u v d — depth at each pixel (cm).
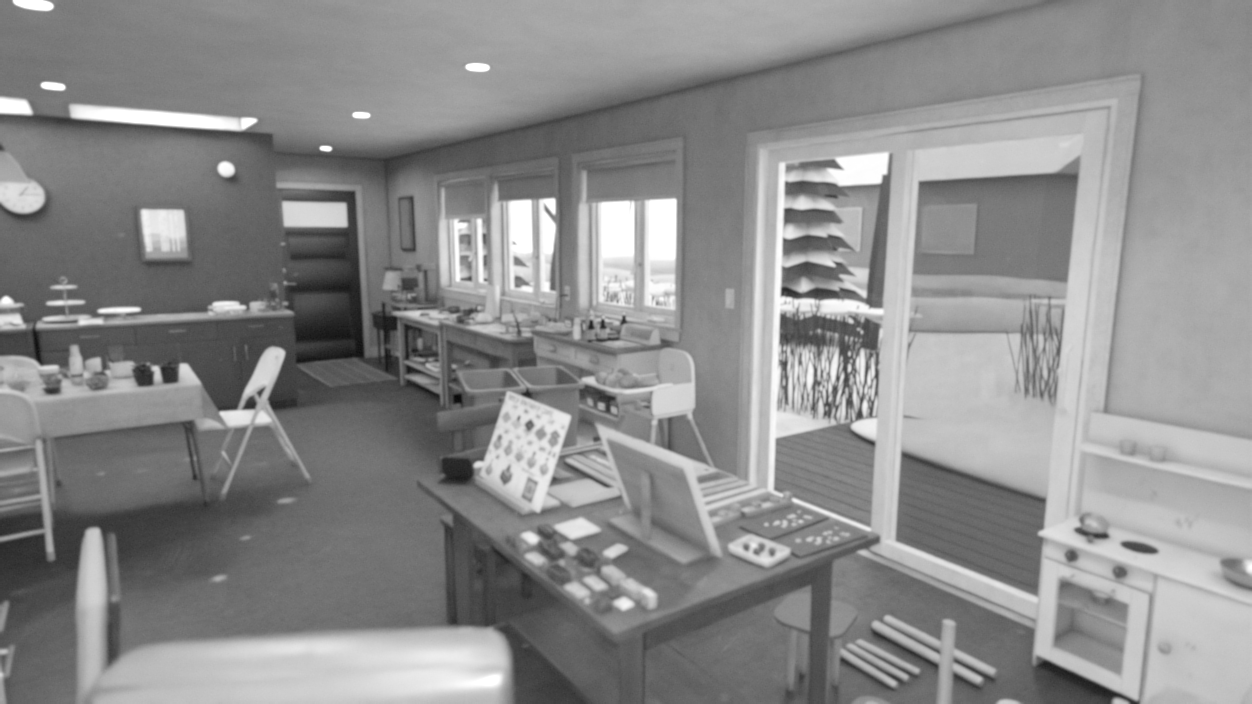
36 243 593.3
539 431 234.0
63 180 597.6
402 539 390.5
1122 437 273.3
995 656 285.9
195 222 652.1
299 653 96.8
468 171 720.2
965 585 335.3
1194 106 249.8
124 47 359.2
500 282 703.9
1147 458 263.2
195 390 418.5
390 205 919.6
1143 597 247.1
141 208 626.6
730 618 312.0
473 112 547.7
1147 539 266.6
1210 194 248.3
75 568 359.2
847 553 201.3
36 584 343.5
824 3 283.0
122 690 92.5
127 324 595.2
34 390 402.0
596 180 552.0
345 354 920.5
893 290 351.3
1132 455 266.5
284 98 494.3
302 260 878.8
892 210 347.9
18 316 577.5
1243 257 242.9
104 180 612.3
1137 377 270.1
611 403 484.3
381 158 911.9
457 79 427.2
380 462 518.7
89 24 319.5
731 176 428.9
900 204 344.2
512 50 357.3
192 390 417.7
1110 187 270.7
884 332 357.4
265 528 405.3
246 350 644.3
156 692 92.4
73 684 268.8
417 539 390.5
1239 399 247.0
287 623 308.3
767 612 317.0
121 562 365.2
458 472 253.6
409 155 850.0
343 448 551.7
